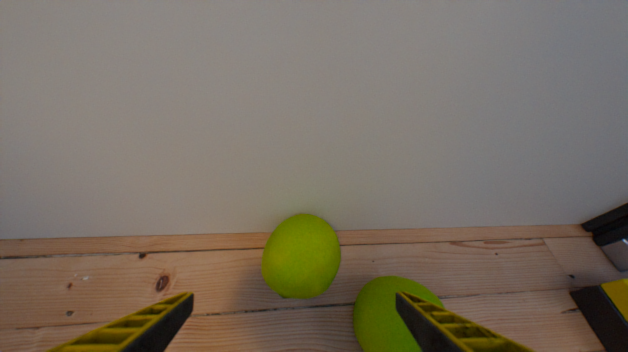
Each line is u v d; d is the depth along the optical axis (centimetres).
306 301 21.9
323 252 18.4
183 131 13.8
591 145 18.1
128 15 9.2
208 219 22.1
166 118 13.0
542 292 25.2
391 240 26.7
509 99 14.0
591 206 27.2
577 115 15.5
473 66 12.1
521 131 16.2
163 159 15.5
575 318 24.0
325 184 19.3
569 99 14.4
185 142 14.5
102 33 9.6
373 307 17.5
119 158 15.1
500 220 28.2
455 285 24.5
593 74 13.1
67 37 9.6
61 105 11.9
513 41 11.3
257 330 20.1
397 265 25.0
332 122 14.2
